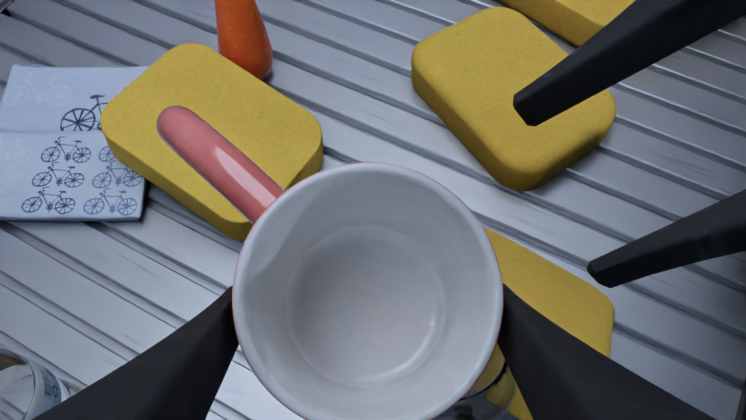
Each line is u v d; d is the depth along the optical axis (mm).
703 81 638
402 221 206
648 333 510
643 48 165
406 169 164
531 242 563
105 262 553
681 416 98
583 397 107
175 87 567
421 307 223
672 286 530
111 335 520
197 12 701
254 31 588
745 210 129
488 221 570
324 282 224
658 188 577
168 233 565
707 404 482
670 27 160
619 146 601
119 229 569
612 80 174
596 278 150
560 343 131
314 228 203
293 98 647
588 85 174
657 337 509
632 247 141
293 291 222
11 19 704
